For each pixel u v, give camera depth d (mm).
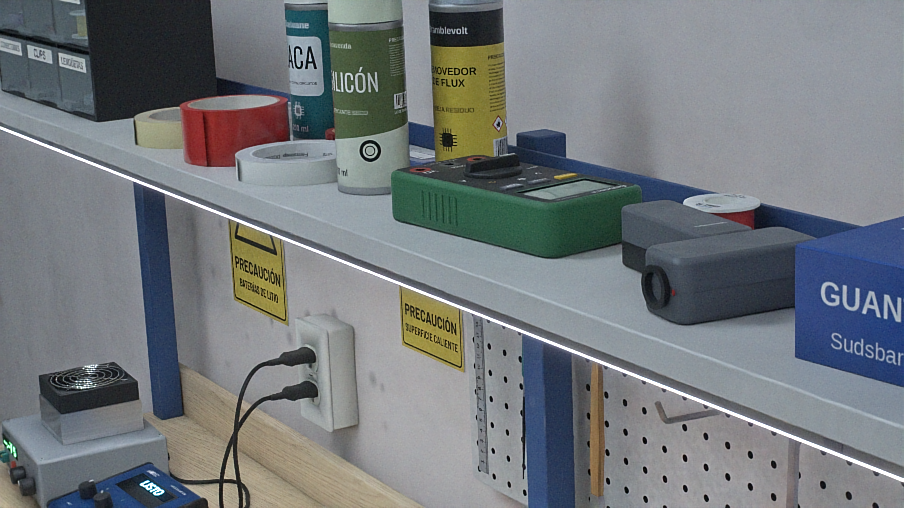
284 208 1285
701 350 891
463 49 1295
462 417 1672
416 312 1713
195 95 1766
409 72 1652
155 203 2134
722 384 873
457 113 1308
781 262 950
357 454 1884
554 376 1412
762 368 858
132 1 1711
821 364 859
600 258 1090
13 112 1821
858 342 837
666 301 937
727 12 1245
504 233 1121
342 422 1856
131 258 2395
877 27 1122
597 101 1399
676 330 929
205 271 2172
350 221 1226
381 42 1286
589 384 1436
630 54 1351
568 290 1018
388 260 1158
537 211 1090
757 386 850
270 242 1985
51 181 2644
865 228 884
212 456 2059
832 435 809
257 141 1452
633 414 1389
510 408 1550
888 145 1131
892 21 1110
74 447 1927
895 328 817
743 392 860
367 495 1793
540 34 1453
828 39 1162
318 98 1524
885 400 803
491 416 1581
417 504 1727
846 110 1158
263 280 2019
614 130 1385
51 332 2769
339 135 1313
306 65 1518
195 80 1763
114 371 2023
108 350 2543
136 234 2363
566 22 1418
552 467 1428
